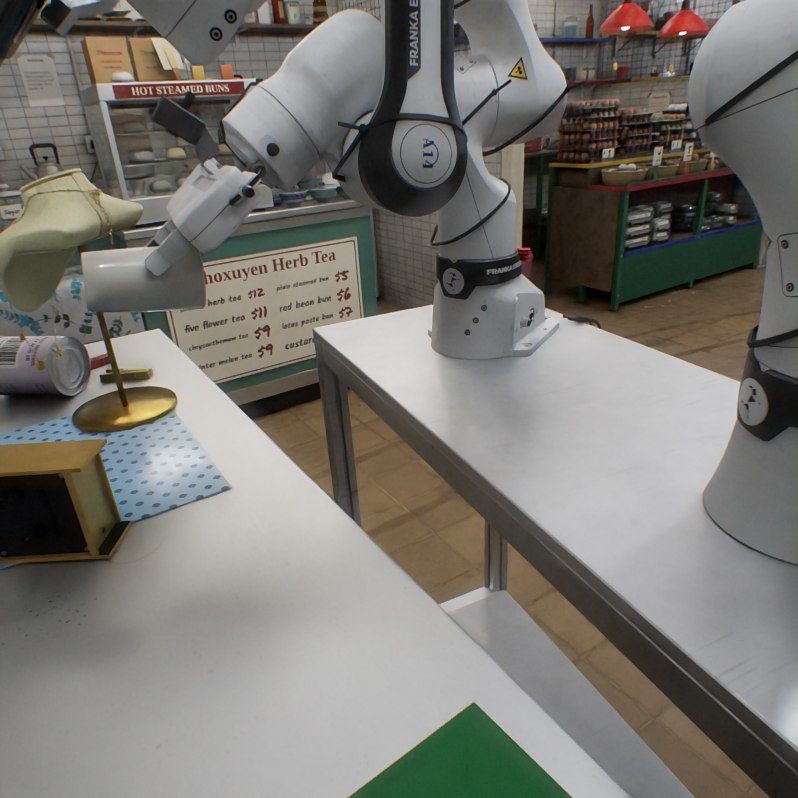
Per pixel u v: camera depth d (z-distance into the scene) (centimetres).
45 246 65.4
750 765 36.8
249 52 372.2
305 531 55.4
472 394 77.0
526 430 67.6
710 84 40.1
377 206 61.1
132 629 45.7
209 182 57.6
